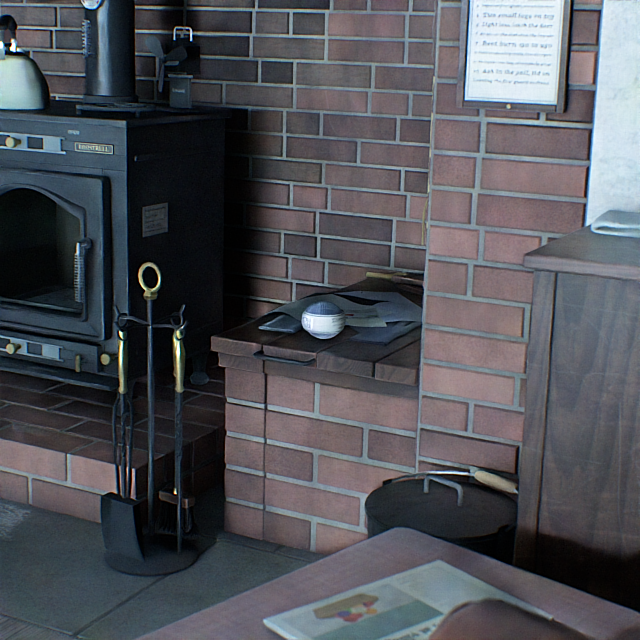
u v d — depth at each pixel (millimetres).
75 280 2895
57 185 2929
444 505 2170
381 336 2627
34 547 2629
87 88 3194
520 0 2152
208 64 3447
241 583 2487
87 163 2907
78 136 2904
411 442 2477
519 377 2304
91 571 2522
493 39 2188
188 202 3104
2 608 2353
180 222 3084
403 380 2418
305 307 2849
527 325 2277
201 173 3139
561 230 2205
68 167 2936
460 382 2356
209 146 3151
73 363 3017
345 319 2604
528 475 1836
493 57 2194
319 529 2621
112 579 2489
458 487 2167
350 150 3295
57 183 2928
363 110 3255
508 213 2246
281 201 3424
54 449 2797
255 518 2692
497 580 1606
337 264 3383
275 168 3413
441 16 2233
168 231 3043
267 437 2636
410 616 1485
